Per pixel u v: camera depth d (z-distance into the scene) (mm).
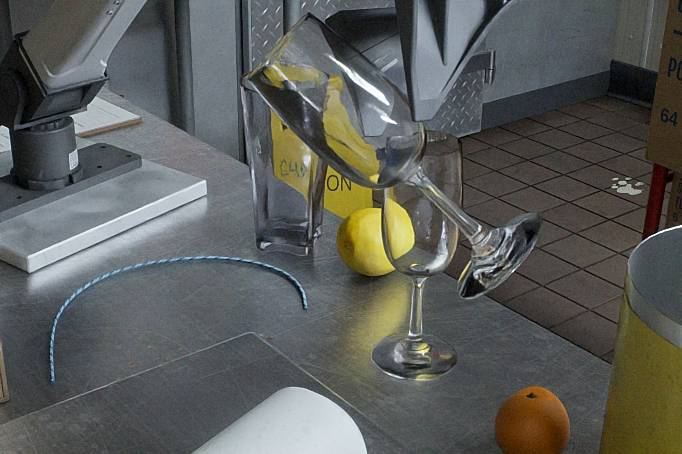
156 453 594
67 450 595
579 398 765
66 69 929
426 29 575
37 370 789
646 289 618
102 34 895
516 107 3874
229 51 3010
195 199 1076
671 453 536
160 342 827
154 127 1267
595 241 2986
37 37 935
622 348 566
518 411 673
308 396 523
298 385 657
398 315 870
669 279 628
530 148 3642
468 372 794
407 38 565
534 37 3811
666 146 1618
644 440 551
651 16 3953
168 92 2931
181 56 2835
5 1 2476
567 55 3964
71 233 962
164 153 1191
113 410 630
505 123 3869
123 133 1247
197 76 2972
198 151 1197
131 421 621
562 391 773
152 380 660
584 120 3923
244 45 3008
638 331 543
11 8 2570
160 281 917
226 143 3116
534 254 2907
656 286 624
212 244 984
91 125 1257
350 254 901
